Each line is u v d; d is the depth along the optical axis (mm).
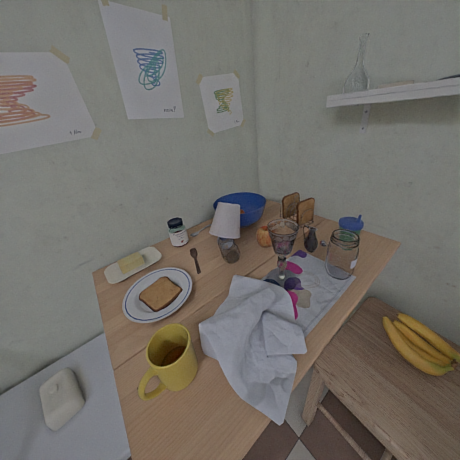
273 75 846
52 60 519
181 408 354
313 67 715
